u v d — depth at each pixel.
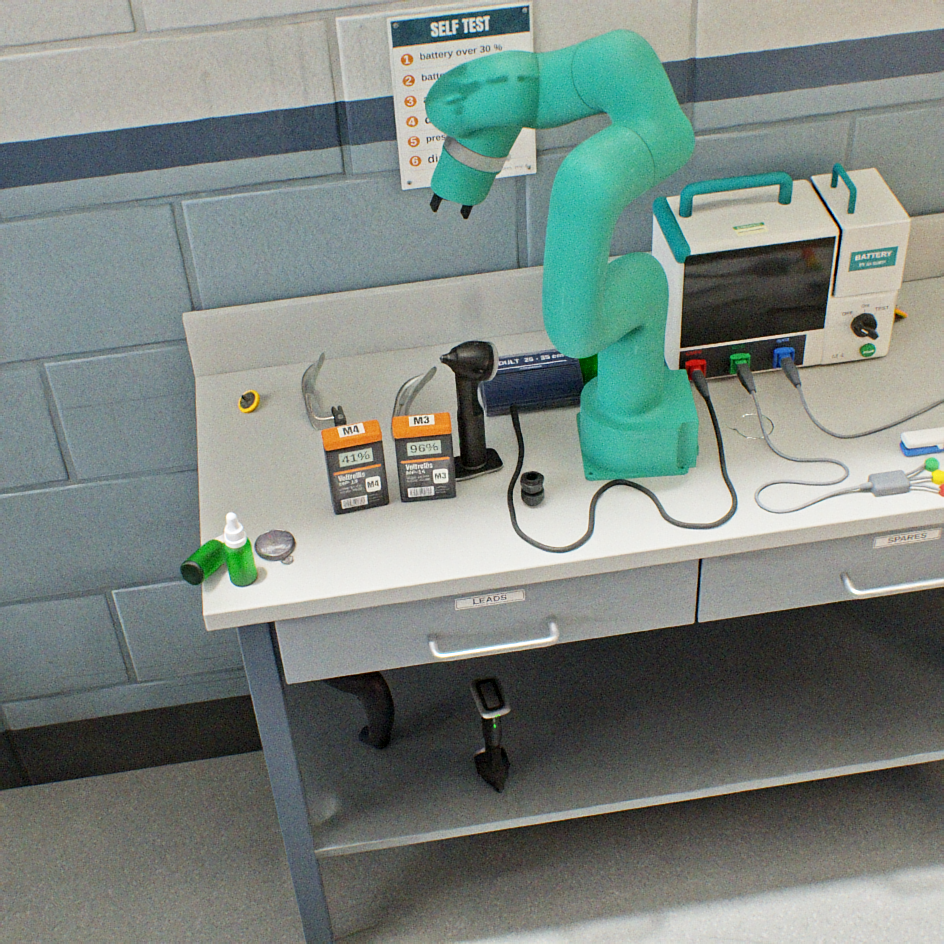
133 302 2.049
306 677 1.894
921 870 2.446
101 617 2.425
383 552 1.833
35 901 2.493
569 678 2.370
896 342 2.083
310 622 1.831
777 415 1.982
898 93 2.014
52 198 1.930
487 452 1.947
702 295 1.935
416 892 2.467
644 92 1.598
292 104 1.895
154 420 2.185
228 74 1.856
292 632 1.838
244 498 1.919
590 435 1.900
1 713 2.538
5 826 2.608
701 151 2.027
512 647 1.854
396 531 1.859
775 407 1.994
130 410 2.167
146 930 2.442
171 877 2.514
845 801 2.552
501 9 1.848
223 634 2.490
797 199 1.957
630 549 1.814
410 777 2.245
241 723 2.641
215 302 2.069
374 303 2.074
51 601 2.387
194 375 2.144
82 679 2.511
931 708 2.288
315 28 1.834
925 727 2.262
